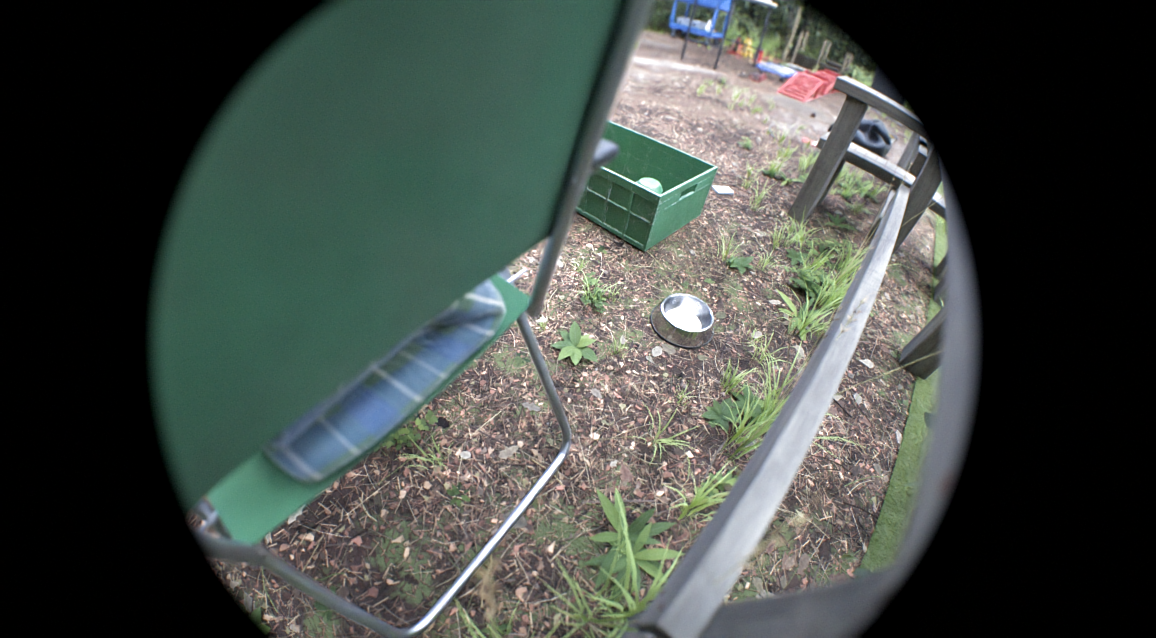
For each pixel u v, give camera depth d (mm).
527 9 171
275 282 164
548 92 237
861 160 1395
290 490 334
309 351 216
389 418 376
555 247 411
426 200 216
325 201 159
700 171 1355
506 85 202
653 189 1231
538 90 227
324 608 557
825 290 1150
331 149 144
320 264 181
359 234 191
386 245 214
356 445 348
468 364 461
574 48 224
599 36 234
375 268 219
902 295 1277
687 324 1061
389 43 131
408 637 526
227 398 180
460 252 287
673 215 1268
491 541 650
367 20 116
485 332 445
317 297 194
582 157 318
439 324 416
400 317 279
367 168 167
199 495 197
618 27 233
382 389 376
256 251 145
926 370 980
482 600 599
